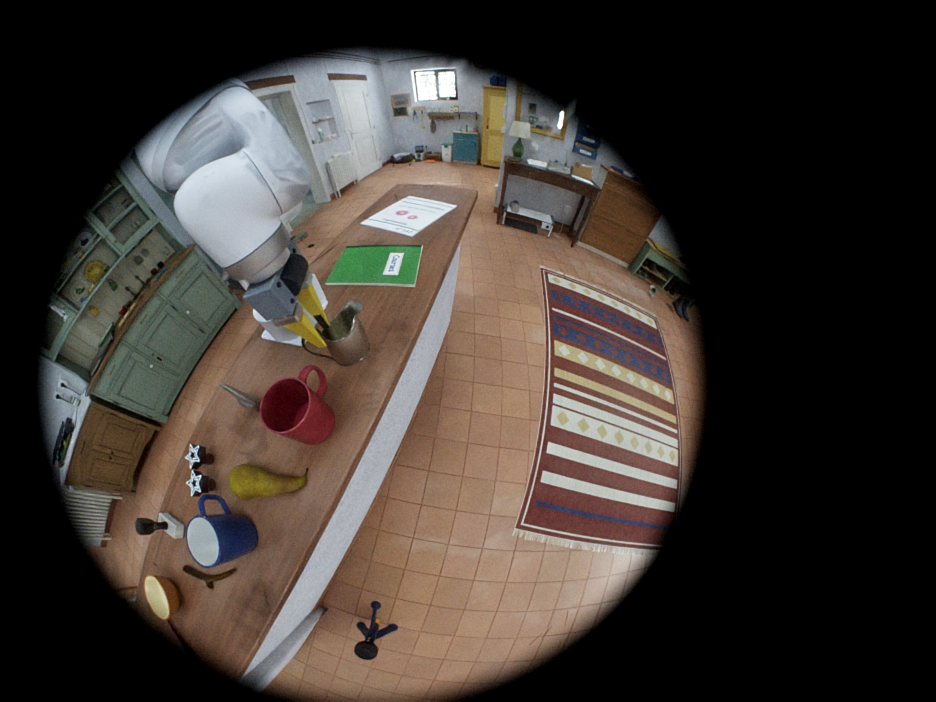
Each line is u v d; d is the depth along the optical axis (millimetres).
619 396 1043
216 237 131
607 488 840
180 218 108
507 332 1447
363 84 2029
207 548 236
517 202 1780
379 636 677
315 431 303
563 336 1337
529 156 1354
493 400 1267
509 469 1075
